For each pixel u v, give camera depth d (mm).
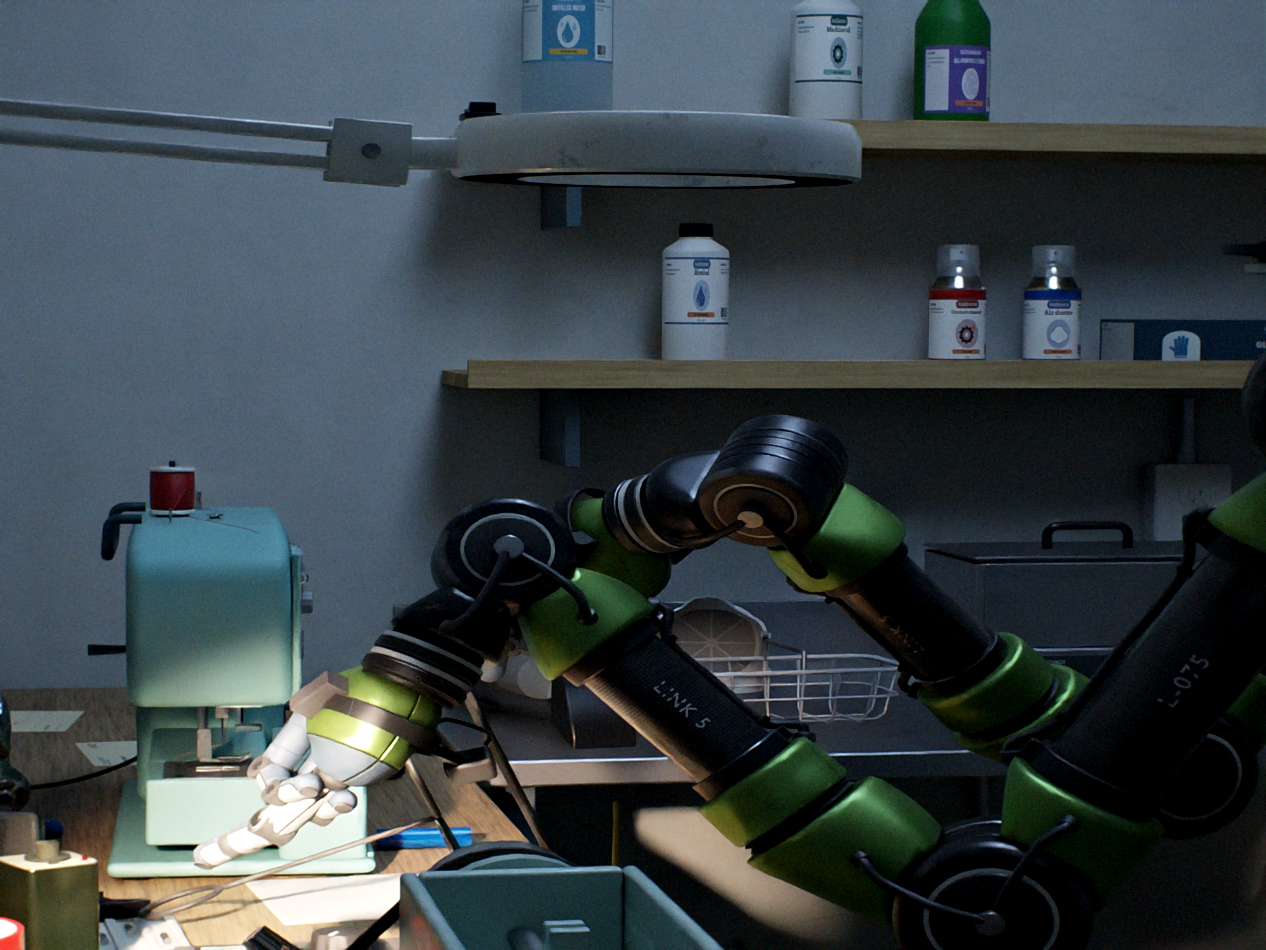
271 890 2027
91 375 3090
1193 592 1555
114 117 1242
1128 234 3277
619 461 3199
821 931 3291
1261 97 3289
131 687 2029
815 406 3232
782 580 3244
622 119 1212
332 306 3128
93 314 3084
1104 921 3350
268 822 1605
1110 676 1578
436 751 1637
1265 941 3388
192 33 3075
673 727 1600
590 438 3191
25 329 3073
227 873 2058
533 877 997
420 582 3173
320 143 3109
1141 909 3357
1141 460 3305
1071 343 3143
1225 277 3302
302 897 2004
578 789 3226
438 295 3147
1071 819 1544
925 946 1566
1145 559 2877
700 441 3213
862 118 3211
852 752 2674
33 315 3073
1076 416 3287
